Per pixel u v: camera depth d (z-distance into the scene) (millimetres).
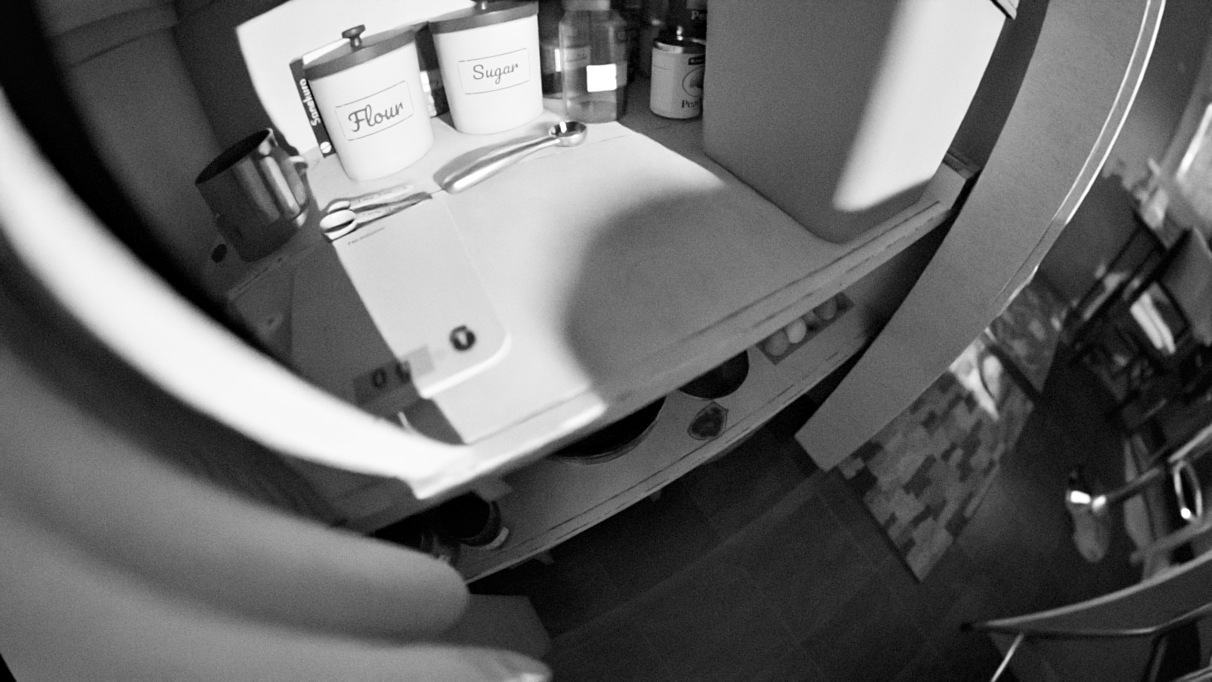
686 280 314
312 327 256
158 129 235
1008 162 305
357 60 309
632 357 267
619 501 508
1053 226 279
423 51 535
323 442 97
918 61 193
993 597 575
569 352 269
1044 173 265
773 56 288
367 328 257
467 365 240
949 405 965
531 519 488
